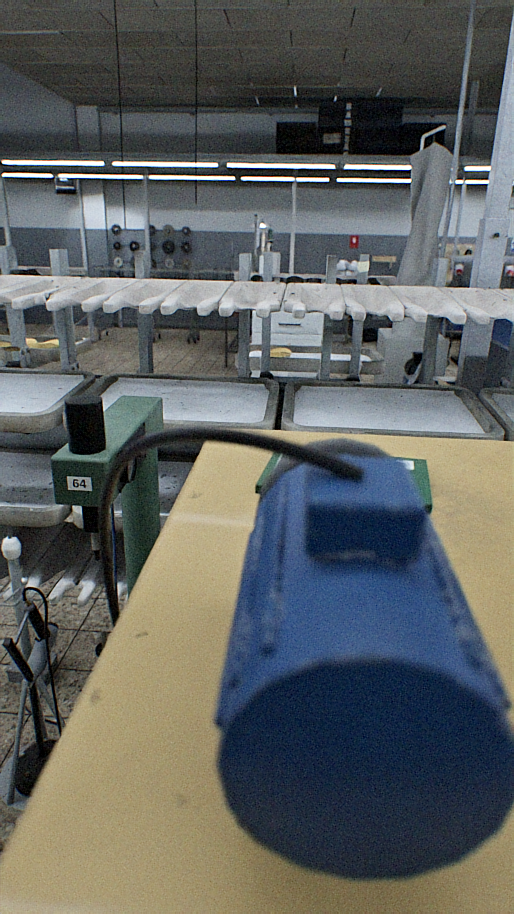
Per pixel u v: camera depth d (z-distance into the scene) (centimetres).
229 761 25.0
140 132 976.5
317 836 26.1
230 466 79.4
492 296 161.0
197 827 31.1
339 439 45.3
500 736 23.2
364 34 591.3
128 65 720.5
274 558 31.7
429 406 177.7
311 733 24.0
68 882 28.4
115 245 1039.4
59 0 520.4
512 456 85.3
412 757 24.0
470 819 24.9
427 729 23.4
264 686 23.3
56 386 190.1
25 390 185.8
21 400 176.7
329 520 28.8
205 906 27.5
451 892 28.3
